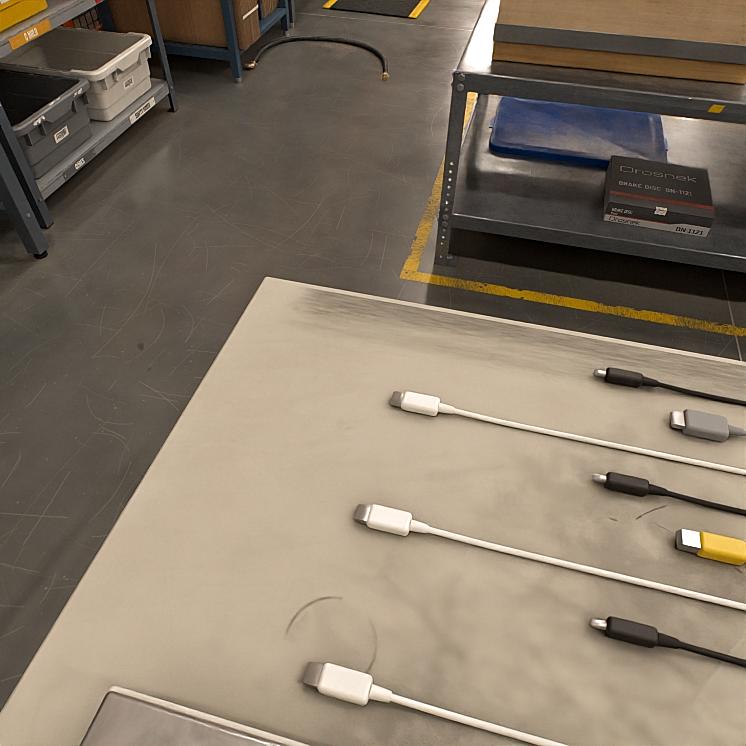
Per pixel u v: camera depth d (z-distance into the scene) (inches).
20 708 13.33
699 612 14.92
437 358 20.73
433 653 14.20
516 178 79.10
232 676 13.81
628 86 59.19
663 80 60.27
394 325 21.83
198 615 14.74
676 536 16.06
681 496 16.87
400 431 18.60
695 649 14.09
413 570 15.57
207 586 15.23
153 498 16.92
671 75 60.60
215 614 14.76
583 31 58.27
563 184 78.21
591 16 57.37
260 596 15.07
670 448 18.27
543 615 14.83
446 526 16.43
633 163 76.97
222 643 14.30
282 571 15.52
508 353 20.93
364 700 13.21
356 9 146.54
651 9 55.88
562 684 13.77
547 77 60.47
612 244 70.87
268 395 19.52
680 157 83.37
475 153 83.52
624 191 72.38
